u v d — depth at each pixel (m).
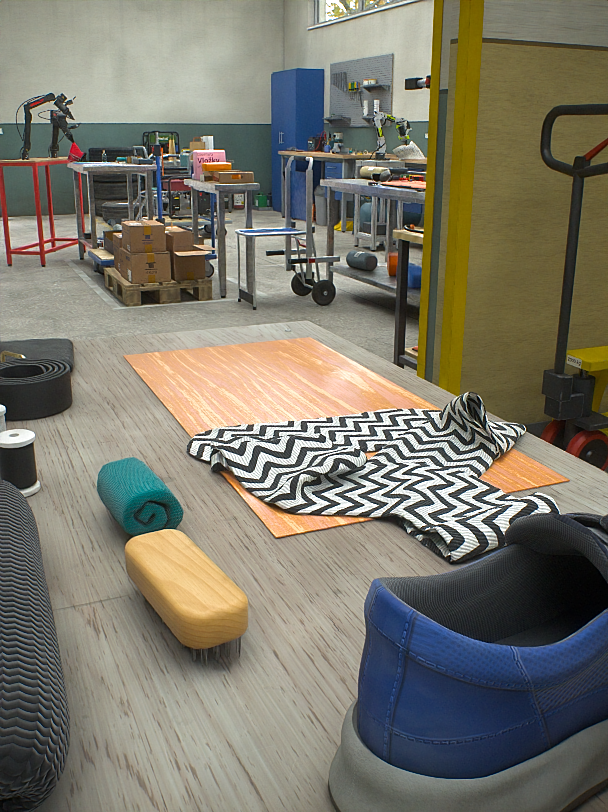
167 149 11.565
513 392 2.992
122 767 0.333
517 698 0.280
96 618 0.436
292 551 0.508
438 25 2.638
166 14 11.408
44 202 11.519
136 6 11.224
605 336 3.089
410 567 0.490
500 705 0.278
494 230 2.754
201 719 0.361
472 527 0.499
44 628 0.360
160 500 0.505
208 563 0.425
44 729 0.296
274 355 0.948
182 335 1.046
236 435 0.689
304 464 0.609
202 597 0.394
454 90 2.610
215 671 0.394
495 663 0.271
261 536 0.527
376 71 9.714
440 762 0.279
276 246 8.412
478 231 2.730
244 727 0.356
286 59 12.156
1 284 6.282
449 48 2.605
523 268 2.847
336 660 0.403
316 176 11.436
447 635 0.267
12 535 0.426
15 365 0.778
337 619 0.437
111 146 11.650
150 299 5.719
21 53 10.840
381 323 5.028
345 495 0.576
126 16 11.212
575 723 0.304
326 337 1.040
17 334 4.721
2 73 10.822
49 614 0.379
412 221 8.965
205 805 0.314
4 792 0.281
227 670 0.395
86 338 4.633
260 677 0.390
